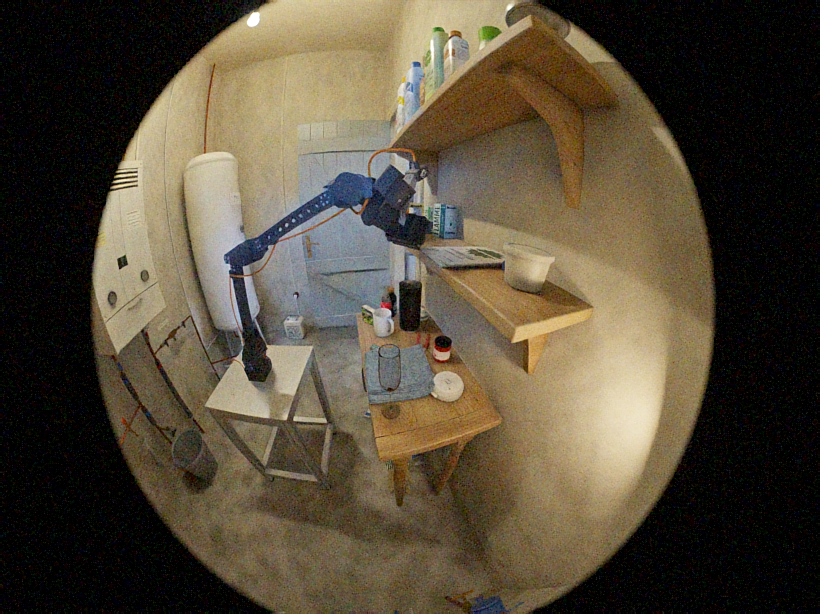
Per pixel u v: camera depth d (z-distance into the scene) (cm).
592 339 28.4
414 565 59.7
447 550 65.9
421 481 102.7
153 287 60.5
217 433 107.2
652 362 16.4
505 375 54.9
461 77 22.4
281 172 168.0
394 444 48.8
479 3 23.6
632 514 11.0
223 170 102.7
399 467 61.0
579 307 27.3
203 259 114.2
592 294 28.0
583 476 25.7
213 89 90.3
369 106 162.4
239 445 70.9
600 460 22.9
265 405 65.6
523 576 30.5
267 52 92.7
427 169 42.4
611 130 16.3
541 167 33.8
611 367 24.2
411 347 81.6
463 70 21.1
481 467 66.7
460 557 61.6
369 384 64.6
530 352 39.4
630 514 11.4
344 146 148.5
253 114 130.8
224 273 127.8
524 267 30.1
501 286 33.6
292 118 147.3
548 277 38.2
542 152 32.3
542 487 36.4
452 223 71.4
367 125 145.5
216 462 86.2
